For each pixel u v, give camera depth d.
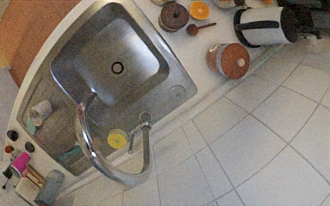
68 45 0.385
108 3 0.332
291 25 0.218
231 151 0.290
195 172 0.310
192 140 0.408
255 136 0.272
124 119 0.508
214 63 0.397
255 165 0.222
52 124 0.472
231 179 0.236
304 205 0.090
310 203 0.083
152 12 0.369
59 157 0.529
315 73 0.221
